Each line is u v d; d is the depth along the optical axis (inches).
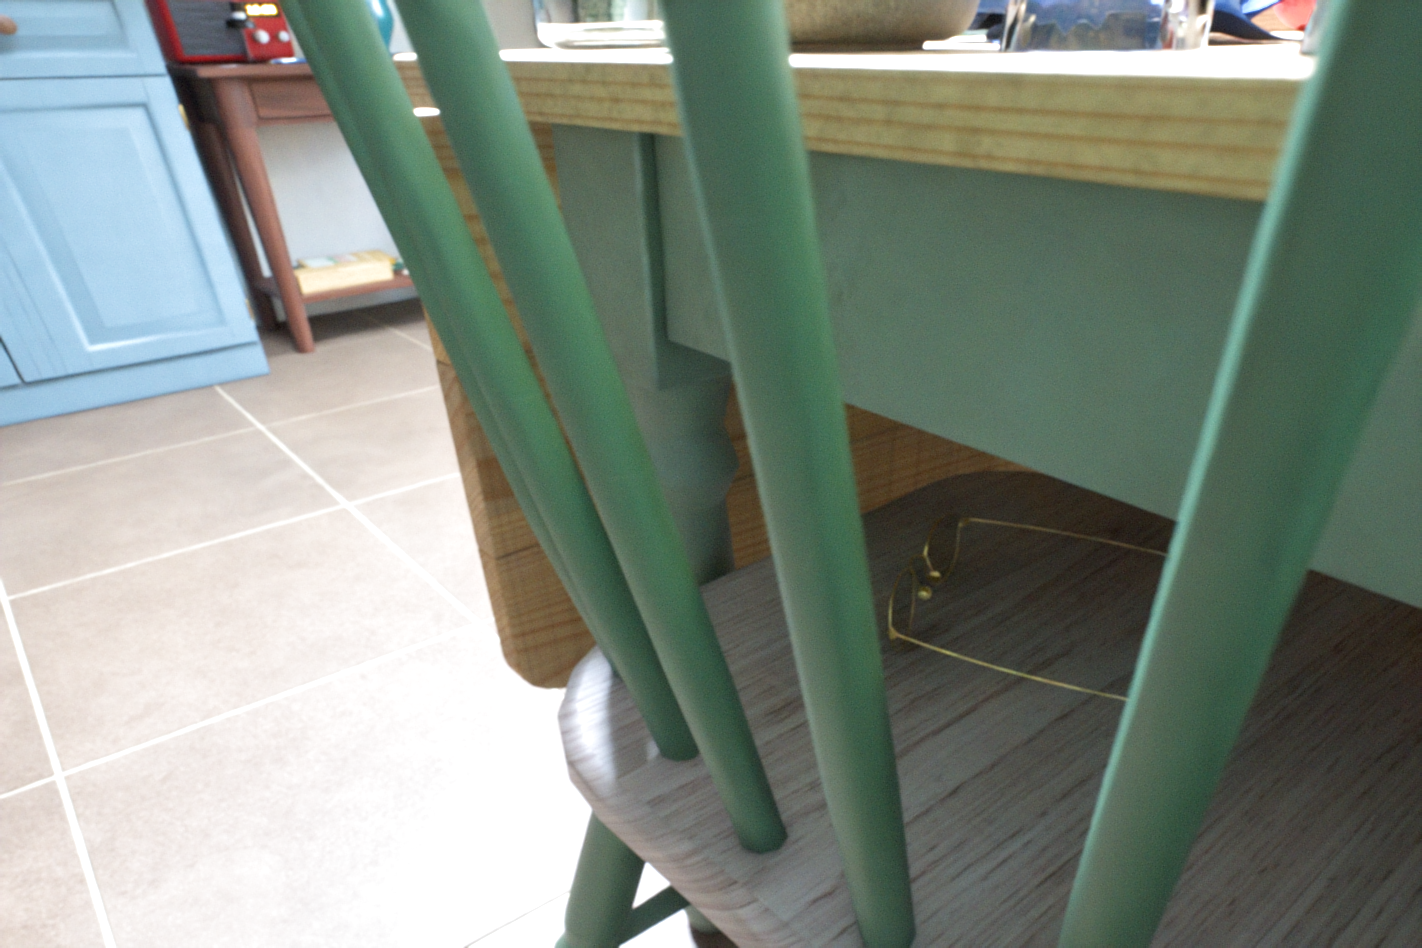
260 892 32.36
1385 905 12.73
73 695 42.24
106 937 30.94
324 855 33.79
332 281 86.92
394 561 52.56
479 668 43.66
